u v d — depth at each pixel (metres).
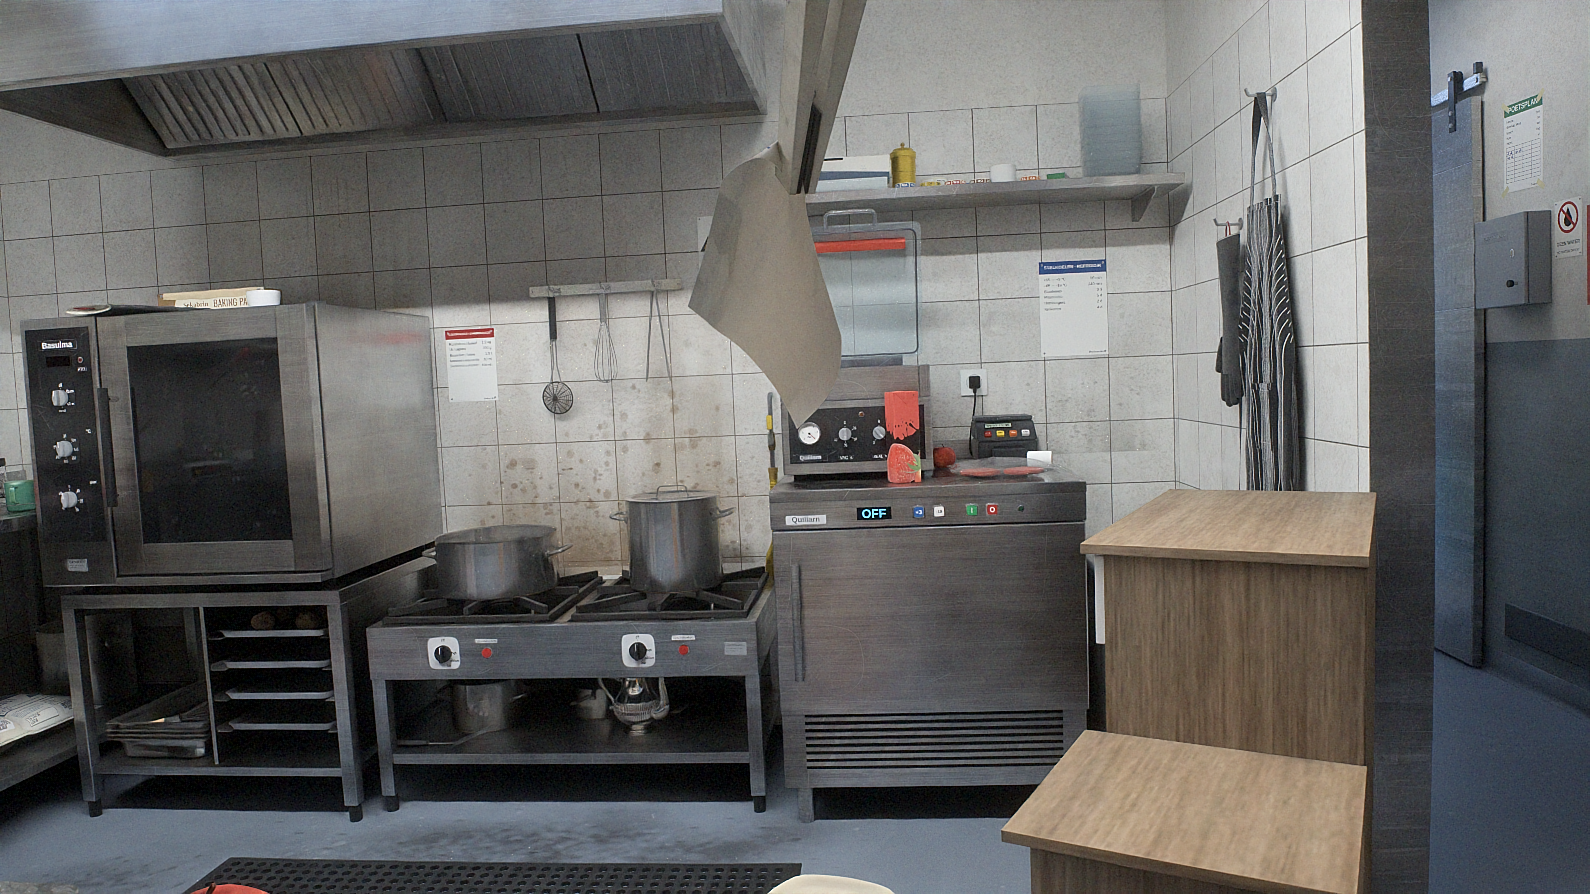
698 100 3.116
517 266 3.292
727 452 3.278
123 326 2.643
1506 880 2.147
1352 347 1.933
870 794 2.812
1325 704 1.330
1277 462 2.239
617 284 3.262
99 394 2.598
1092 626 2.724
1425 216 1.835
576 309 3.286
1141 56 3.079
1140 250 3.122
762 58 3.089
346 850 2.580
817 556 2.508
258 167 3.343
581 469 3.323
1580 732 2.947
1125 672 1.468
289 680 2.974
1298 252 2.167
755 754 2.708
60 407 2.673
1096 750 1.421
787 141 0.370
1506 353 3.418
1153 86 3.083
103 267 3.417
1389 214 1.840
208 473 2.654
